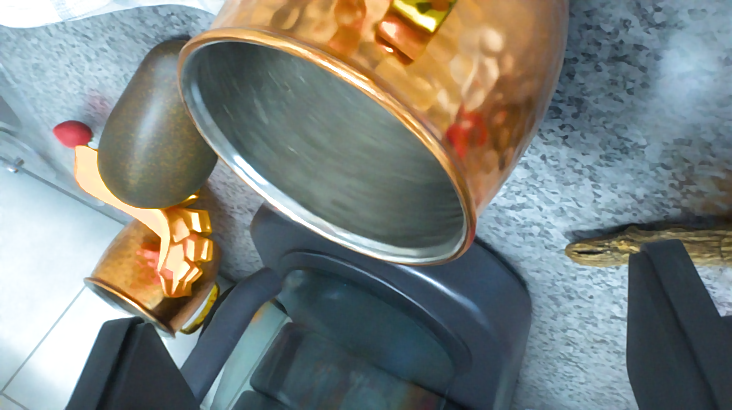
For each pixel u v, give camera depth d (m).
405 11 0.144
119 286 0.569
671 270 0.098
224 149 0.220
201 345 0.328
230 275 0.698
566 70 0.243
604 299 0.359
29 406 0.658
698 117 0.230
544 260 0.357
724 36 0.201
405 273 0.357
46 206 0.763
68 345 0.686
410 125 0.153
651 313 0.098
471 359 0.407
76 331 0.692
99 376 0.105
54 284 0.718
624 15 0.212
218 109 0.214
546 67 0.184
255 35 0.156
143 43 0.387
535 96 0.182
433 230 0.217
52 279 0.721
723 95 0.218
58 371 0.673
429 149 0.156
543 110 0.193
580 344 0.417
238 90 0.222
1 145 0.699
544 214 0.323
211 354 0.326
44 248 0.738
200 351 0.327
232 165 0.223
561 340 0.426
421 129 0.153
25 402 0.660
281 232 0.399
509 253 0.370
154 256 0.578
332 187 0.239
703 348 0.087
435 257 0.203
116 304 0.640
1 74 0.541
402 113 0.152
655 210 0.280
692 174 0.253
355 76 0.150
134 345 0.111
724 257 0.248
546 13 0.181
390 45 0.156
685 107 0.229
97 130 0.545
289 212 0.232
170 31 0.361
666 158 0.253
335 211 0.234
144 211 0.533
